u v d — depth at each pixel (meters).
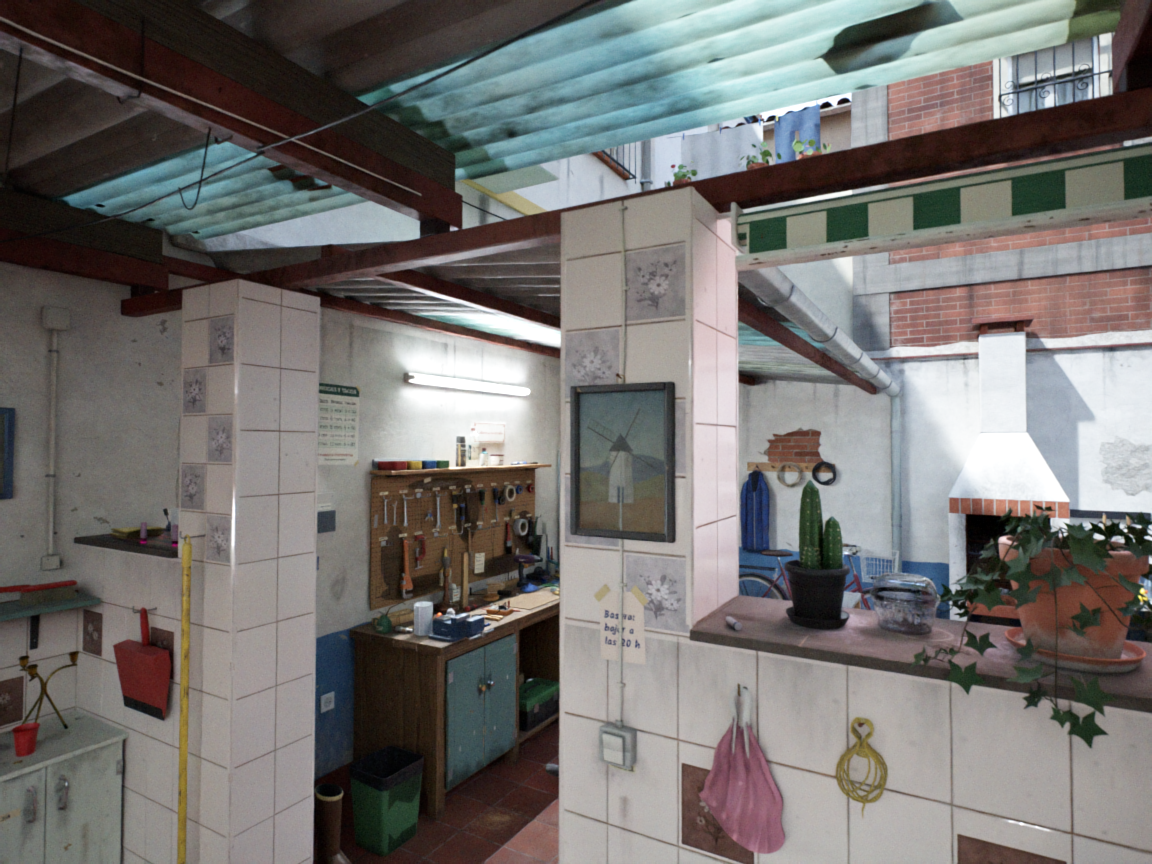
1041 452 5.241
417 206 1.726
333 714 3.459
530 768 3.790
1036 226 1.105
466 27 1.311
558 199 5.452
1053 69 5.209
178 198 2.372
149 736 2.209
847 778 1.120
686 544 1.276
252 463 2.053
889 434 5.792
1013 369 5.096
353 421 3.590
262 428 2.084
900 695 1.087
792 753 1.170
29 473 2.344
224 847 1.987
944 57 1.405
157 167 2.105
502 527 4.703
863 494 5.886
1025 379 5.057
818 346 3.516
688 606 1.271
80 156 2.053
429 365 4.110
